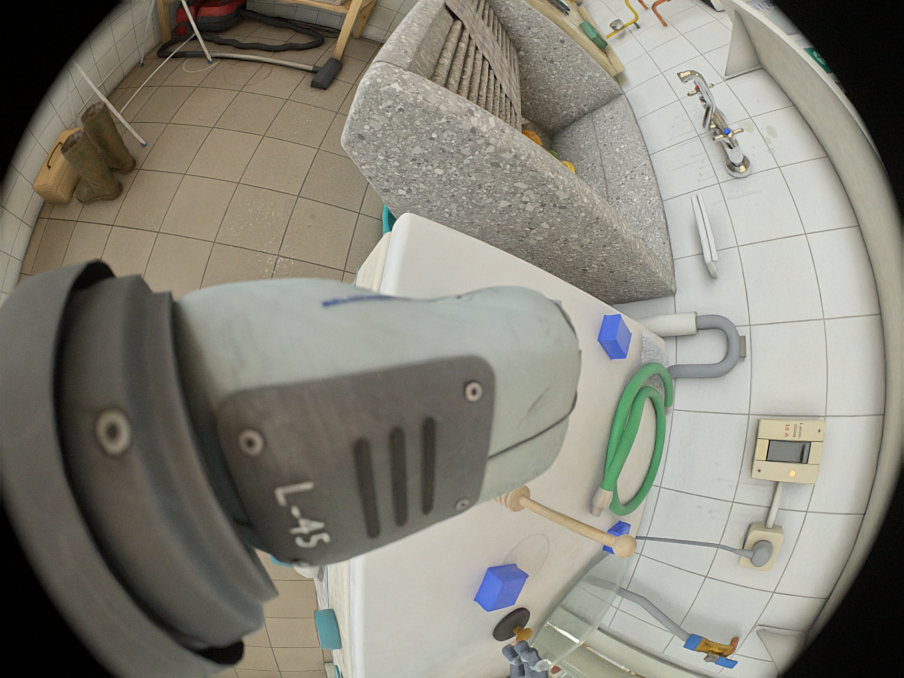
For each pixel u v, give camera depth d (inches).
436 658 5.99
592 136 23.24
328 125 35.94
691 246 15.73
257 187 30.96
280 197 32.80
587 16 19.68
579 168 24.91
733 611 5.94
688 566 10.82
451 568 6.54
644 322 17.43
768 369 10.00
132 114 16.31
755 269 11.10
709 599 8.09
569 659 12.65
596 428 10.09
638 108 18.96
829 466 4.45
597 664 11.22
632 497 12.41
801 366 7.80
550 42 15.82
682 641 7.64
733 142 8.93
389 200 12.16
